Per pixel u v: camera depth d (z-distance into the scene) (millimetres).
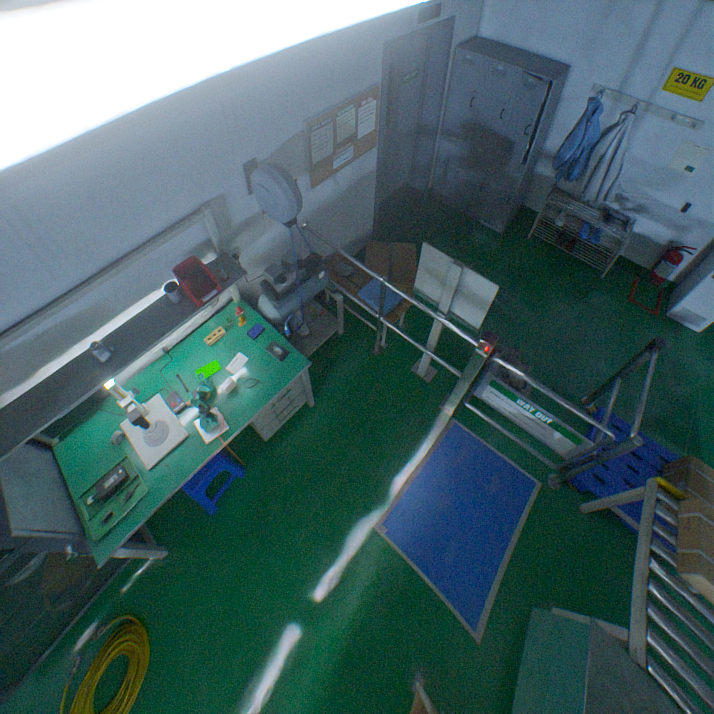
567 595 1948
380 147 3139
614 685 1298
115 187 1563
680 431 2558
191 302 1943
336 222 3173
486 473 2403
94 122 1435
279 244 2702
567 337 3176
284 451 2524
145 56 89
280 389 2107
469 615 1884
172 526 2152
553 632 1597
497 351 2951
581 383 2860
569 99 3319
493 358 2102
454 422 2676
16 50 71
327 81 2311
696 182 2889
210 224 2026
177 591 1942
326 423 2682
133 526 1576
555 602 1928
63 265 1513
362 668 1760
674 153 2906
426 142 3969
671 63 2624
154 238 1847
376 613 1889
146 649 1789
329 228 3131
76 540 1509
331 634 1834
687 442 2504
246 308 2505
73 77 78
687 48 2513
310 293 2637
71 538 1477
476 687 1734
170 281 1919
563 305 3424
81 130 1399
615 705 1274
